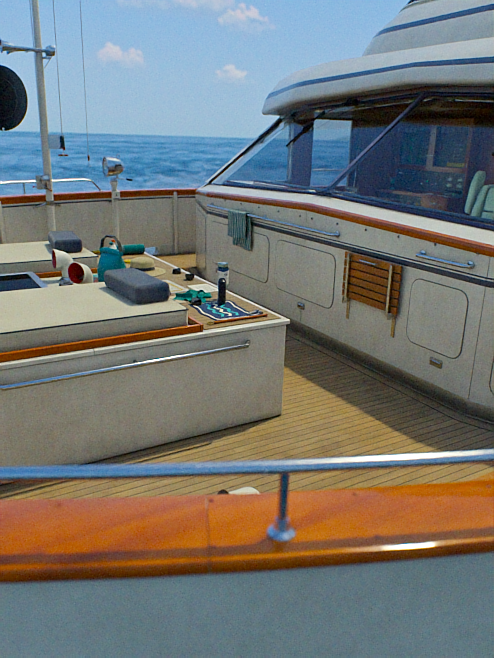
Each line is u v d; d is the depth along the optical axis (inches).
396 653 47.31
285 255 195.67
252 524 42.93
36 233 267.66
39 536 41.01
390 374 160.32
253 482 110.60
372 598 44.20
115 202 283.20
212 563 39.38
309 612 43.97
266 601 42.85
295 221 188.64
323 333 183.79
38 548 39.83
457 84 179.63
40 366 104.85
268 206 200.90
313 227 180.99
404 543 41.46
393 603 44.81
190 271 281.33
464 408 140.06
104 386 112.32
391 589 44.11
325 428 132.10
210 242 241.46
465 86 181.62
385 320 159.26
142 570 38.84
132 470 38.96
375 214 161.27
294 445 124.38
